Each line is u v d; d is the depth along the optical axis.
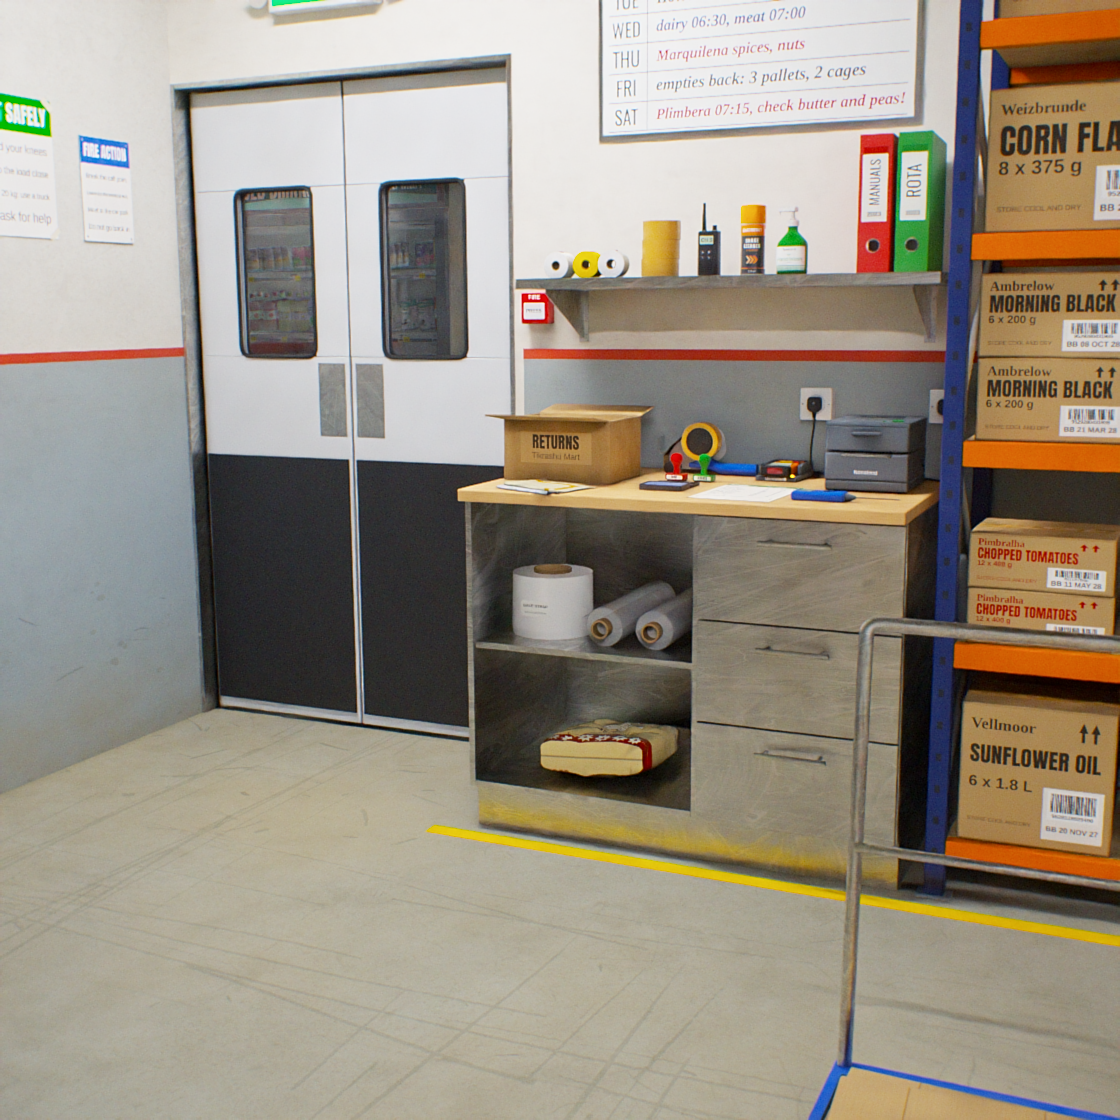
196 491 4.601
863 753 2.072
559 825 3.576
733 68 3.640
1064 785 3.067
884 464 3.297
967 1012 2.667
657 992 2.755
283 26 4.179
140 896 3.226
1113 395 2.900
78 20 4.006
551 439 3.576
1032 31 2.826
